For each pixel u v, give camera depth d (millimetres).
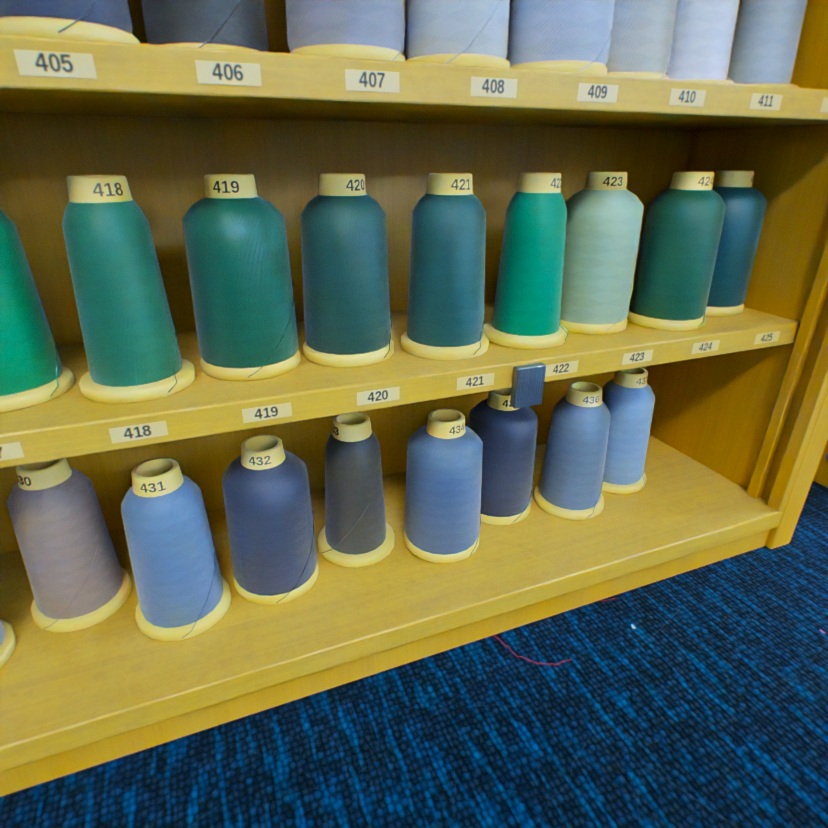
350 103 271
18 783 311
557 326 394
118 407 293
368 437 398
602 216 383
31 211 355
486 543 447
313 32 266
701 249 403
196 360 361
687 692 373
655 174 519
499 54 298
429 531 415
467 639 408
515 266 373
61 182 355
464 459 392
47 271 371
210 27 264
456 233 335
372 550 427
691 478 539
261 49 286
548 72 292
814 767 327
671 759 332
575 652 403
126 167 364
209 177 298
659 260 415
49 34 218
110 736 315
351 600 389
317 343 351
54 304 380
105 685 326
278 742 340
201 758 331
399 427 525
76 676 332
